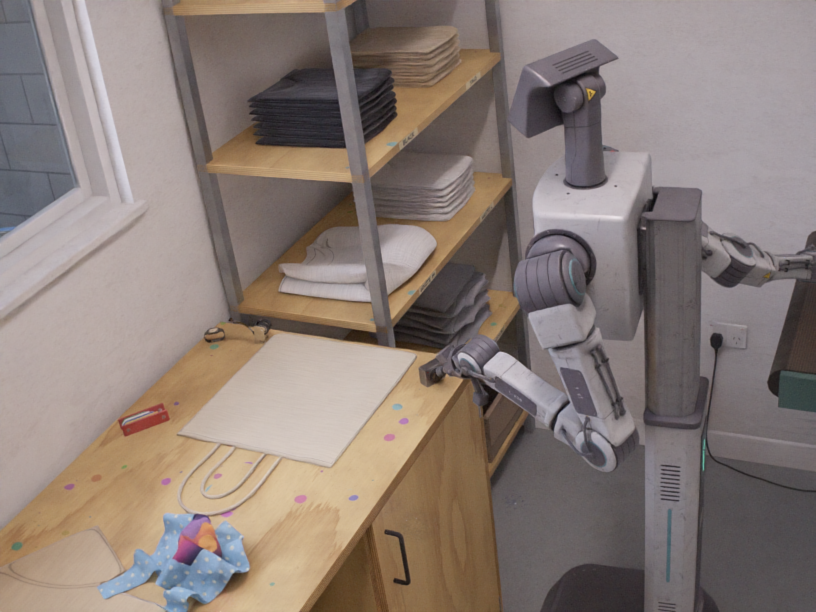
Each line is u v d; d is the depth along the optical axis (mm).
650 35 2800
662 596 2308
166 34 2387
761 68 2711
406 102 2698
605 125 2989
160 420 2316
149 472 2174
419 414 2235
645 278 1977
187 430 2279
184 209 2528
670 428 2078
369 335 3268
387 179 2995
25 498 2146
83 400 2281
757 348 3125
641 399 3398
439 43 2770
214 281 2670
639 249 1943
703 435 2134
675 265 1915
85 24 2166
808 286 2559
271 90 2572
